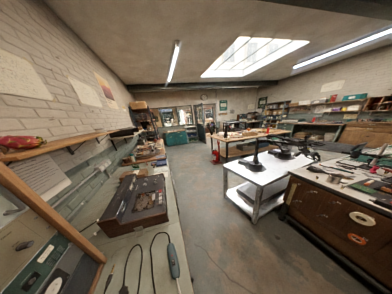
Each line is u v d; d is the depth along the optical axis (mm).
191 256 944
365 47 2212
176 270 379
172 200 730
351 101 2769
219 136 2767
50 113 697
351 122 2511
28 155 355
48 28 866
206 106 8784
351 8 1055
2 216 227
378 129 2228
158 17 1123
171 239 497
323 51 2210
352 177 783
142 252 455
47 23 873
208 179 2033
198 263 895
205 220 1253
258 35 1544
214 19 1212
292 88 3856
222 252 951
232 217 1257
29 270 244
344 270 784
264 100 4945
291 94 3932
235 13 1163
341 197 684
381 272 633
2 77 510
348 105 2828
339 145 1619
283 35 1596
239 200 1345
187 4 1021
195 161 2882
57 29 967
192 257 937
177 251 450
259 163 1137
